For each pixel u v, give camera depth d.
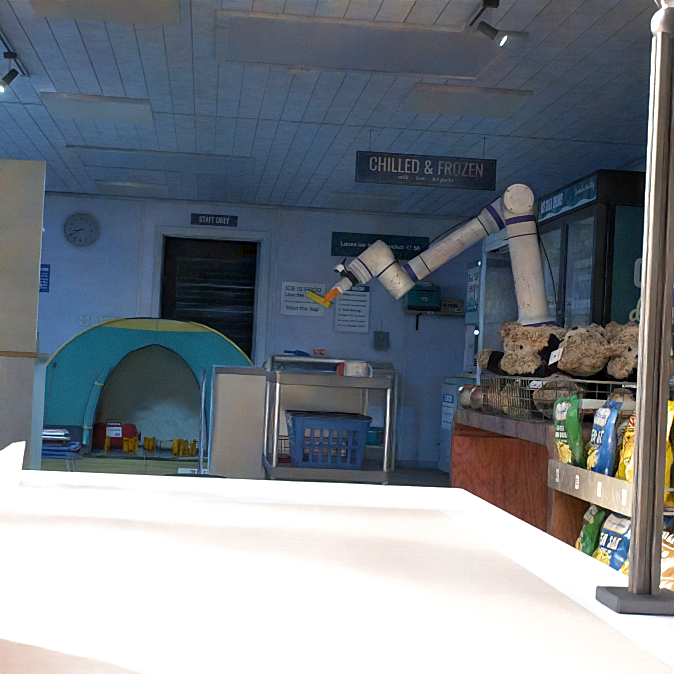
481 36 5.545
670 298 1.031
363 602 0.994
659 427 1.028
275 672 0.756
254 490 1.826
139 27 5.768
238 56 6.172
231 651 0.805
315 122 7.823
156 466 9.465
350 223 12.090
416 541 1.362
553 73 6.253
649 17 5.208
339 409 5.826
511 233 5.190
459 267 12.183
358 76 6.526
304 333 12.033
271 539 1.323
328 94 6.996
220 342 10.095
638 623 0.969
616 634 0.919
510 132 7.834
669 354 1.030
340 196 10.910
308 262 12.047
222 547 1.249
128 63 6.490
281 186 10.736
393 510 1.649
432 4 5.176
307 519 1.508
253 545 1.273
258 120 7.865
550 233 8.230
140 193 11.374
